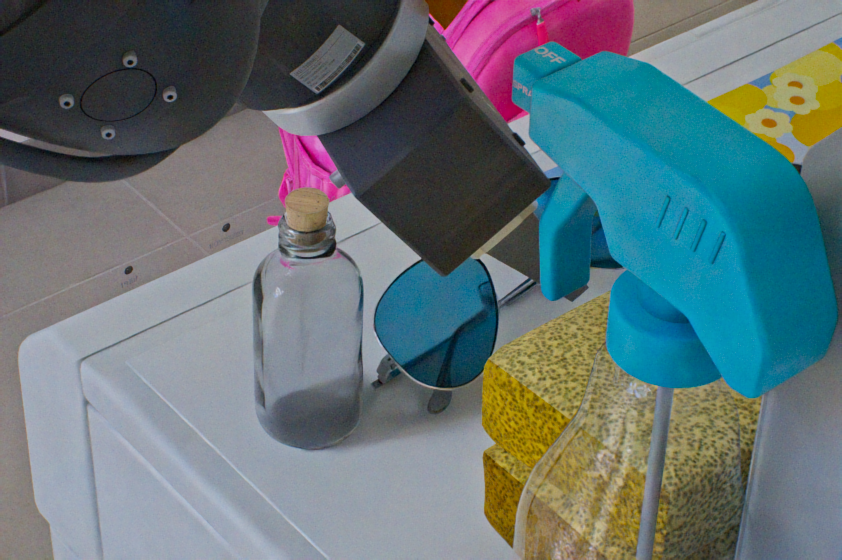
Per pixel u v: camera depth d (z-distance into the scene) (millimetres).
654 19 2628
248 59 536
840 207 504
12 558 1851
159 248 2224
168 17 502
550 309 807
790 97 926
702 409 643
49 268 2189
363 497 721
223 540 731
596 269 800
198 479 730
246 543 713
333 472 731
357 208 859
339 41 669
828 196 508
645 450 628
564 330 673
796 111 917
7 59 480
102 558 848
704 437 633
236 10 524
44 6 474
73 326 793
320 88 679
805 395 537
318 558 698
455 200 695
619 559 648
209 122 541
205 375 771
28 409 844
